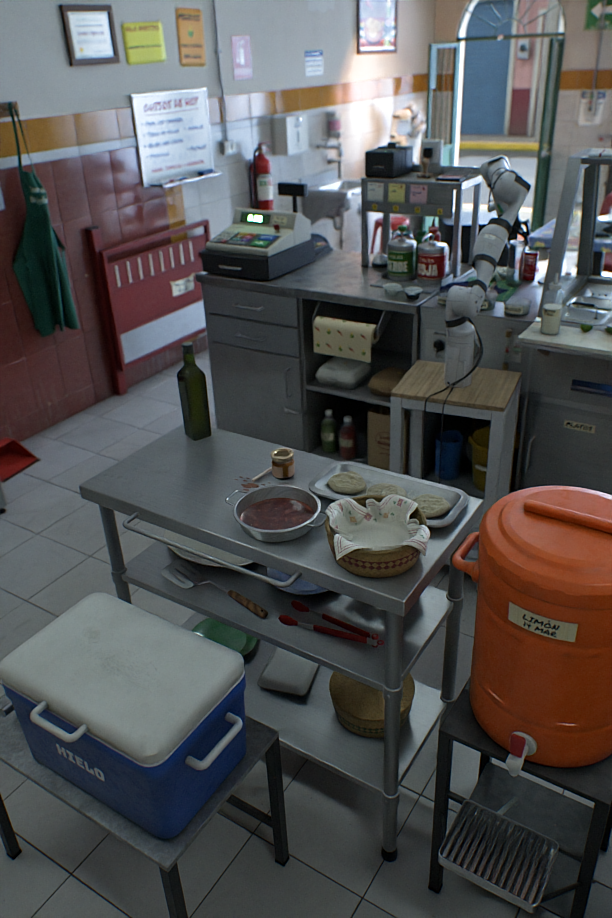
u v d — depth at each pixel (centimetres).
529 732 141.5
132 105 411.6
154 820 140.7
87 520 329.9
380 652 168.8
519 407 346.3
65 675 145.8
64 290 388.1
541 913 173.7
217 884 183.0
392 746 166.5
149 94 419.4
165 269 453.7
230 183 497.2
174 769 136.3
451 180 299.1
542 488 148.2
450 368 250.2
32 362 395.6
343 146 604.0
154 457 197.1
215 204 489.4
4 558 307.1
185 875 185.3
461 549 149.3
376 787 177.6
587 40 629.8
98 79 390.7
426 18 673.3
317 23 538.7
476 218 319.0
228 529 165.9
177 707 137.5
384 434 326.0
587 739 139.7
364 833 193.2
